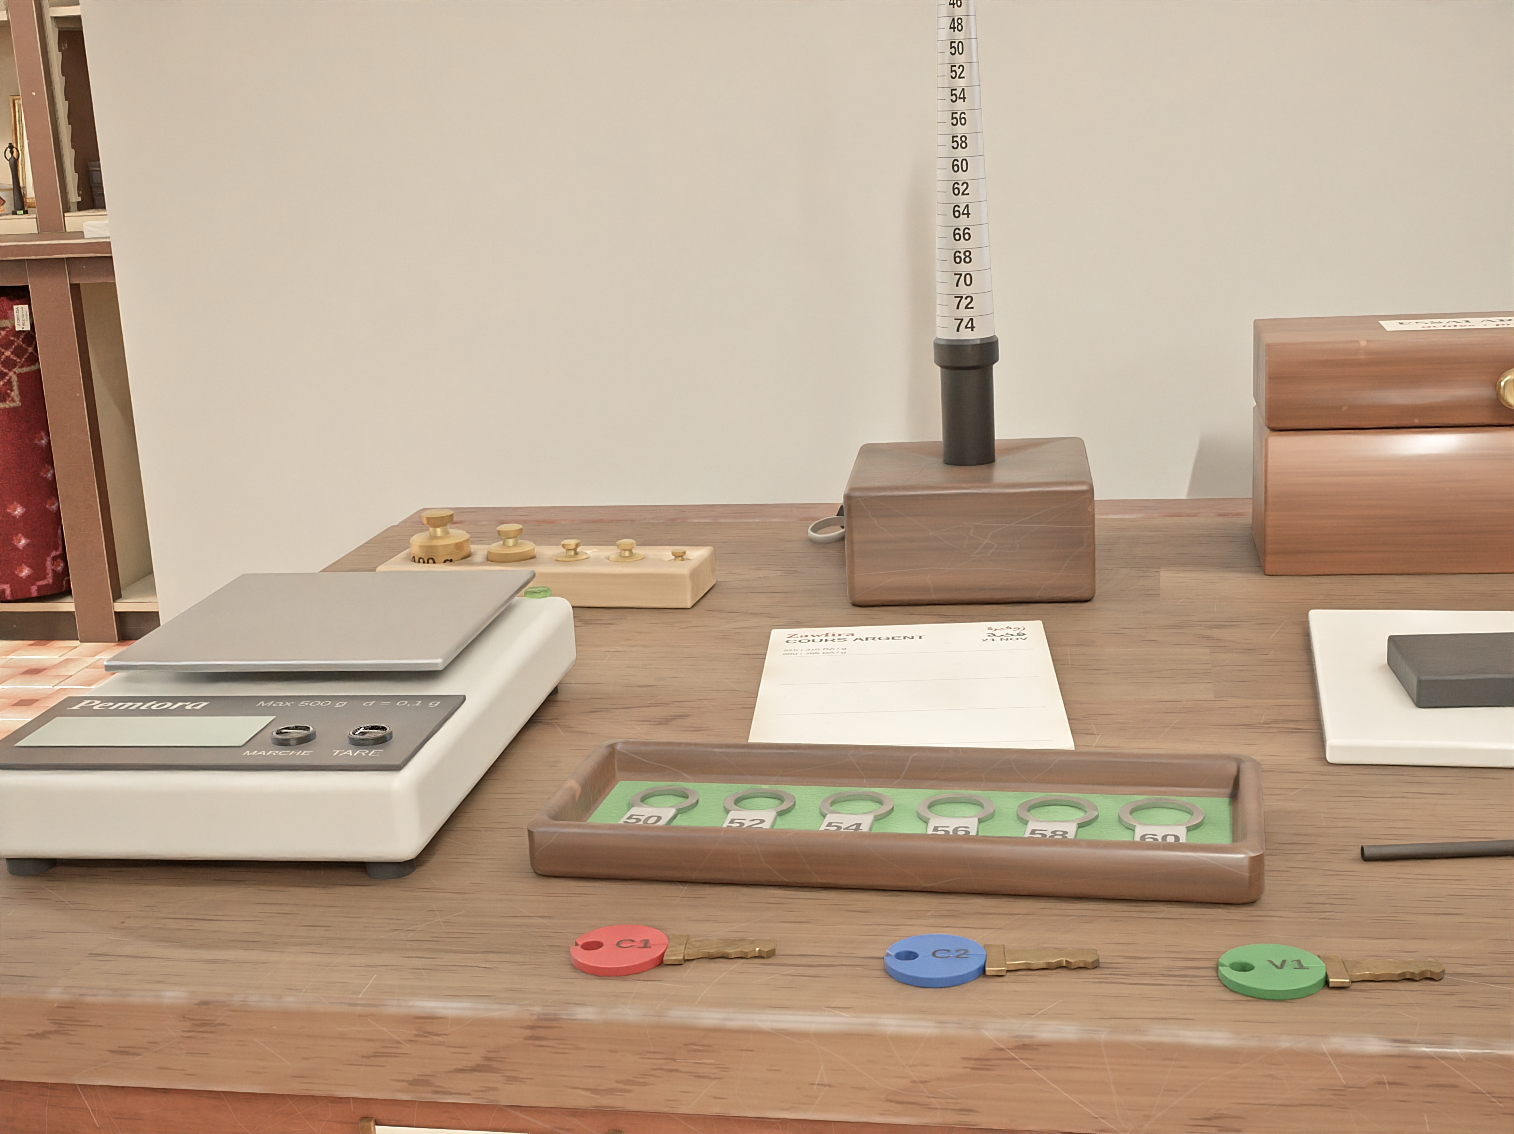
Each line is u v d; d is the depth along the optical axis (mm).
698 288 1051
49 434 4203
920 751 598
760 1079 475
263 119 1069
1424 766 606
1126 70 987
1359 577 820
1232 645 738
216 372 1109
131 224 1096
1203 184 994
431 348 1084
